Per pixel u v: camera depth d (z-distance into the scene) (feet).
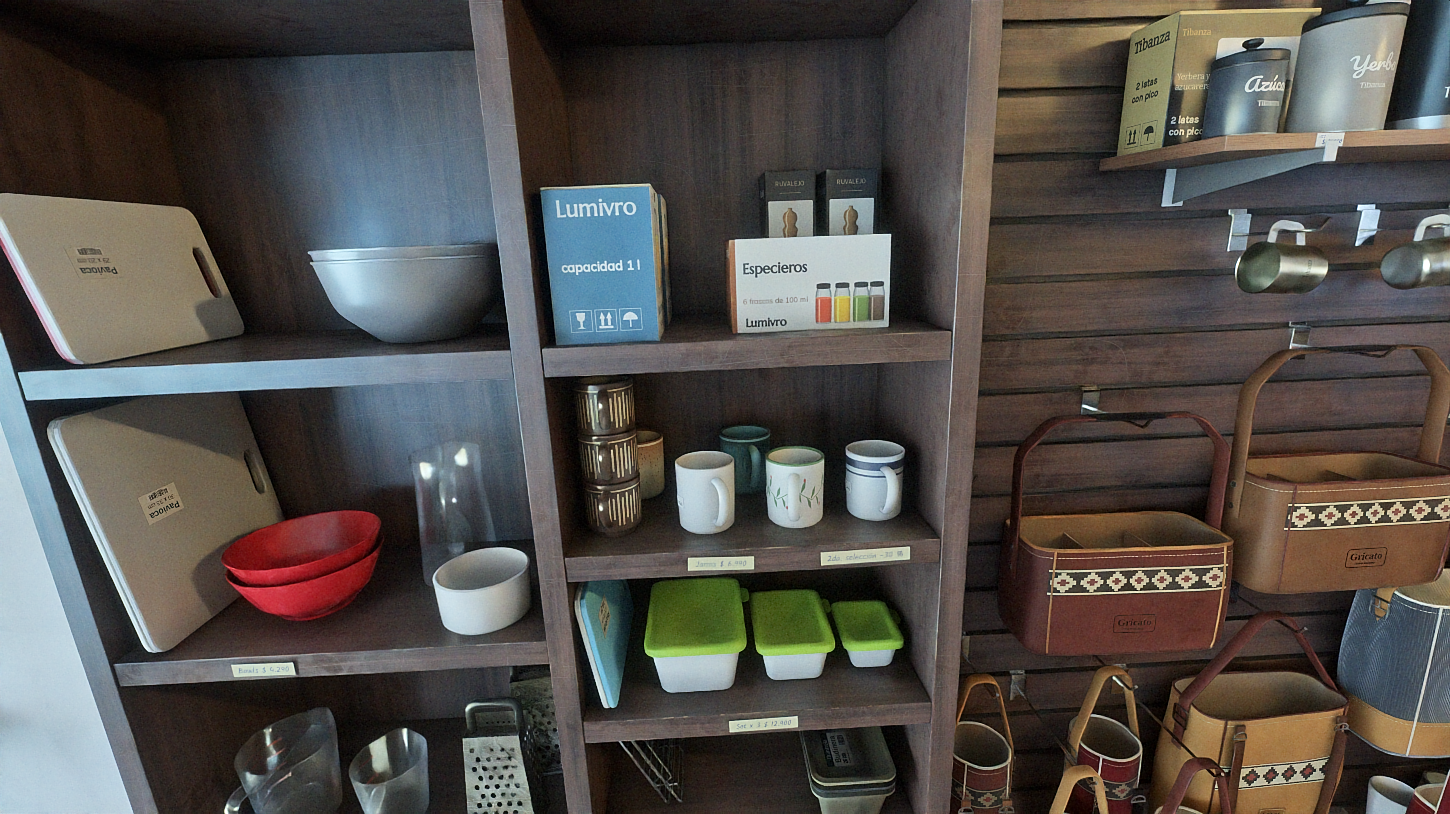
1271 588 3.302
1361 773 4.390
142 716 2.834
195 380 2.408
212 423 3.220
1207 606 3.291
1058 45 3.151
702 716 2.873
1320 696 3.879
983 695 4.107
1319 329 3.570
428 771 3.619
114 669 2.712
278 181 3.206
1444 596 3.902
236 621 2.993
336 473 3.604
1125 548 3.232
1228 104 2.578
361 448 3.573
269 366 2.405
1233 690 4.023
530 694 3.449
